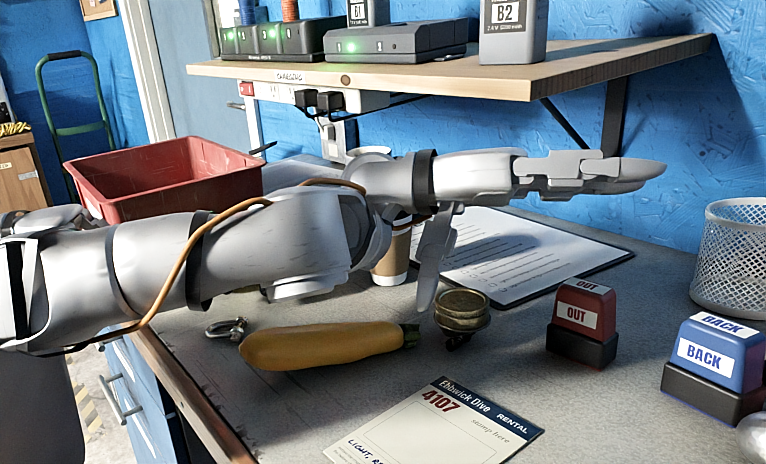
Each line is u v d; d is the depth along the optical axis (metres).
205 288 0.358
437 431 0.466
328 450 0.460
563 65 0.549
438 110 0.987
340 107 0.759
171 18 2.086
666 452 0.424
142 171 1.142
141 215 0.828
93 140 3.071
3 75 2.765
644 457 0.422
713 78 0.631
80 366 2.353
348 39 0.783
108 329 1.086
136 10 2.229
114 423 1.988
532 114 0.832
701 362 0.444
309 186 0.375
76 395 2.168
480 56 0.614
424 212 0.487
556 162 0.425
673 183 0.695
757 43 0.598
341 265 0.363
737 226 0.540
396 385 0.529
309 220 0.348
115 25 2.446
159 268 0.351
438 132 1.003
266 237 0.343
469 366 0.544
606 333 0.505
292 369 0.546
